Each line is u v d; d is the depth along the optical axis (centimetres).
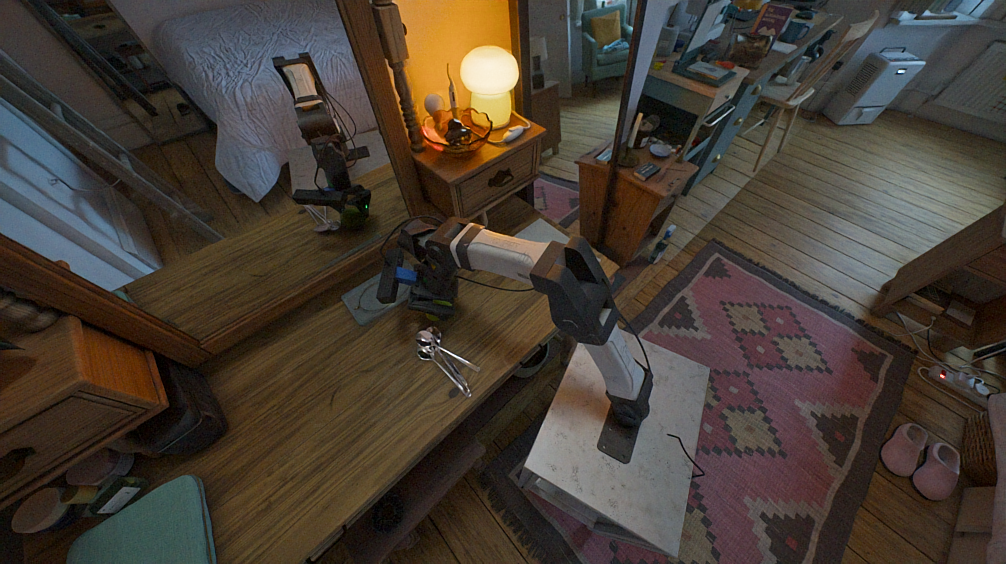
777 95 207.7
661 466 65.2
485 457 125.6
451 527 112.8
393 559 107.7
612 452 65.8
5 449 40.7
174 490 55.0
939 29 241.9
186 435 56.4
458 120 67.2
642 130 143.6
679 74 148.6
